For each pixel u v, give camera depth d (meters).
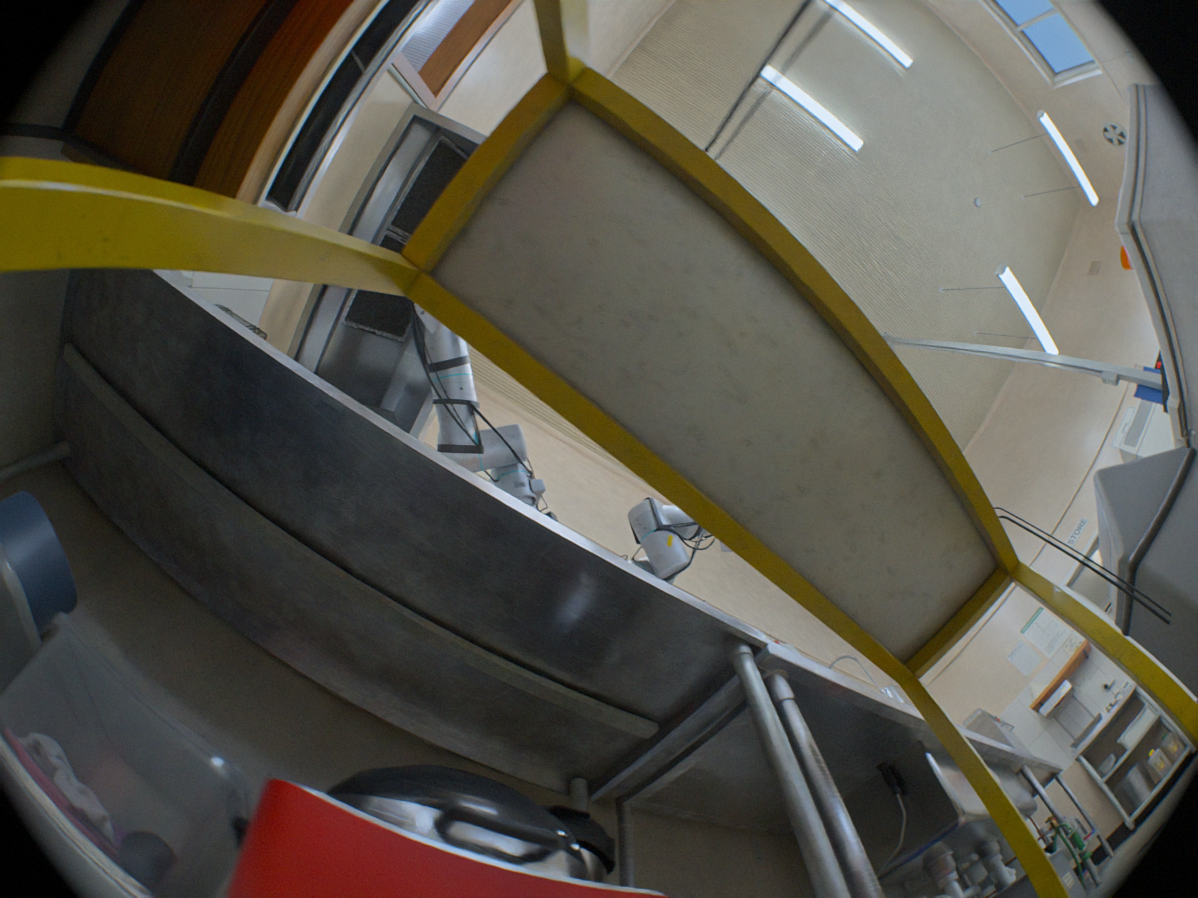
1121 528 0.482
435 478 0.660
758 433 0.549
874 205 3.208
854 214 3.254
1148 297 0.477
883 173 3.096
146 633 0.582
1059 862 0.437
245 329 0.569
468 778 0.322
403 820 0.246
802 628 3.170
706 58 2.822
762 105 2.958
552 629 0.753
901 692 2.087
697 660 0.781
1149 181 0.317
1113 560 0.509
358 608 0.746
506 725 0.846
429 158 1.538
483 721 0.843
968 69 2.547
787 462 0.562
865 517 0.591
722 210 0.445
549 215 0.464
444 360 0.919
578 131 0.431
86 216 0.082
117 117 0.287
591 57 2.404
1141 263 0.439
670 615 0.744
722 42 2.758
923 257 3.337
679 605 0.694
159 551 0.718
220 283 1.043
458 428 0.940
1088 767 1.130
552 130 0.430
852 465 0.564
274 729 0.645
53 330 0.498
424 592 0.730
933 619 0.666
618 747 0.871
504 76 1.749
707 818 0.980
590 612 0.740
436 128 1.471
